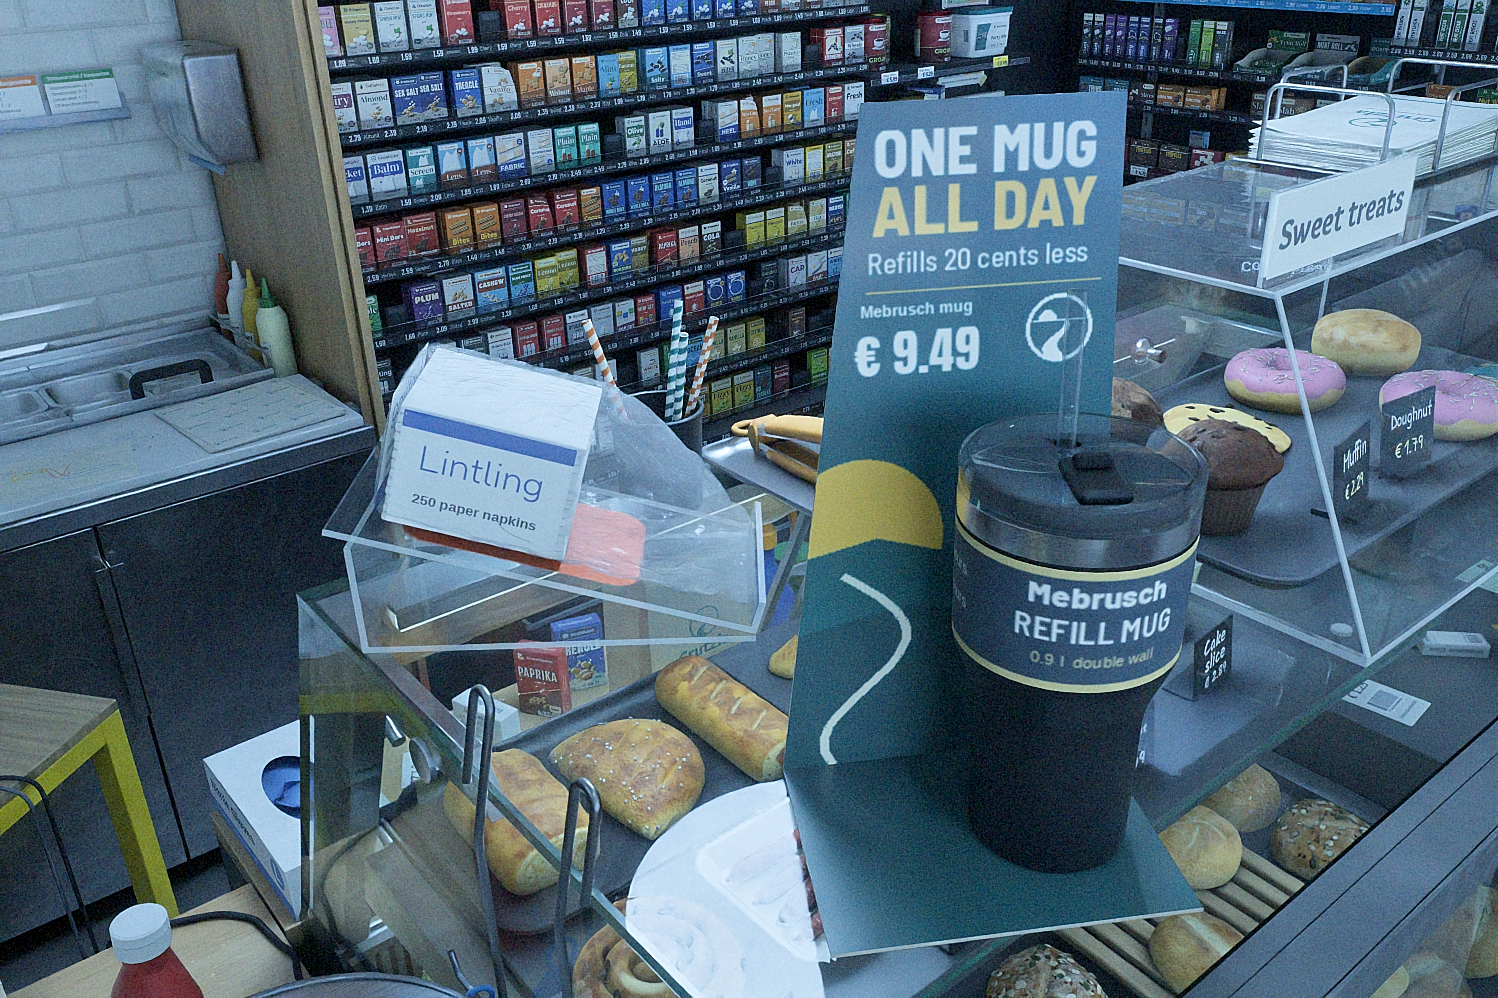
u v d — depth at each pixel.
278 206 2.444
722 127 2.918
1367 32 3.390
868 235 0.559
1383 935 0.533
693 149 2.878
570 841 0.521
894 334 0.575
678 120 2.836
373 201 2.453
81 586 2.128
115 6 2.509
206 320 2.800
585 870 0.511
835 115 3.123
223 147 2.393
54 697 1.672
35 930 2.450
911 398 0.586
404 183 2.479
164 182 2.671
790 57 2.977
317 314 2.451
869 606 0.617
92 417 2.362
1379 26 3.362
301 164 2.280
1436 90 3.167
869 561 0.610
